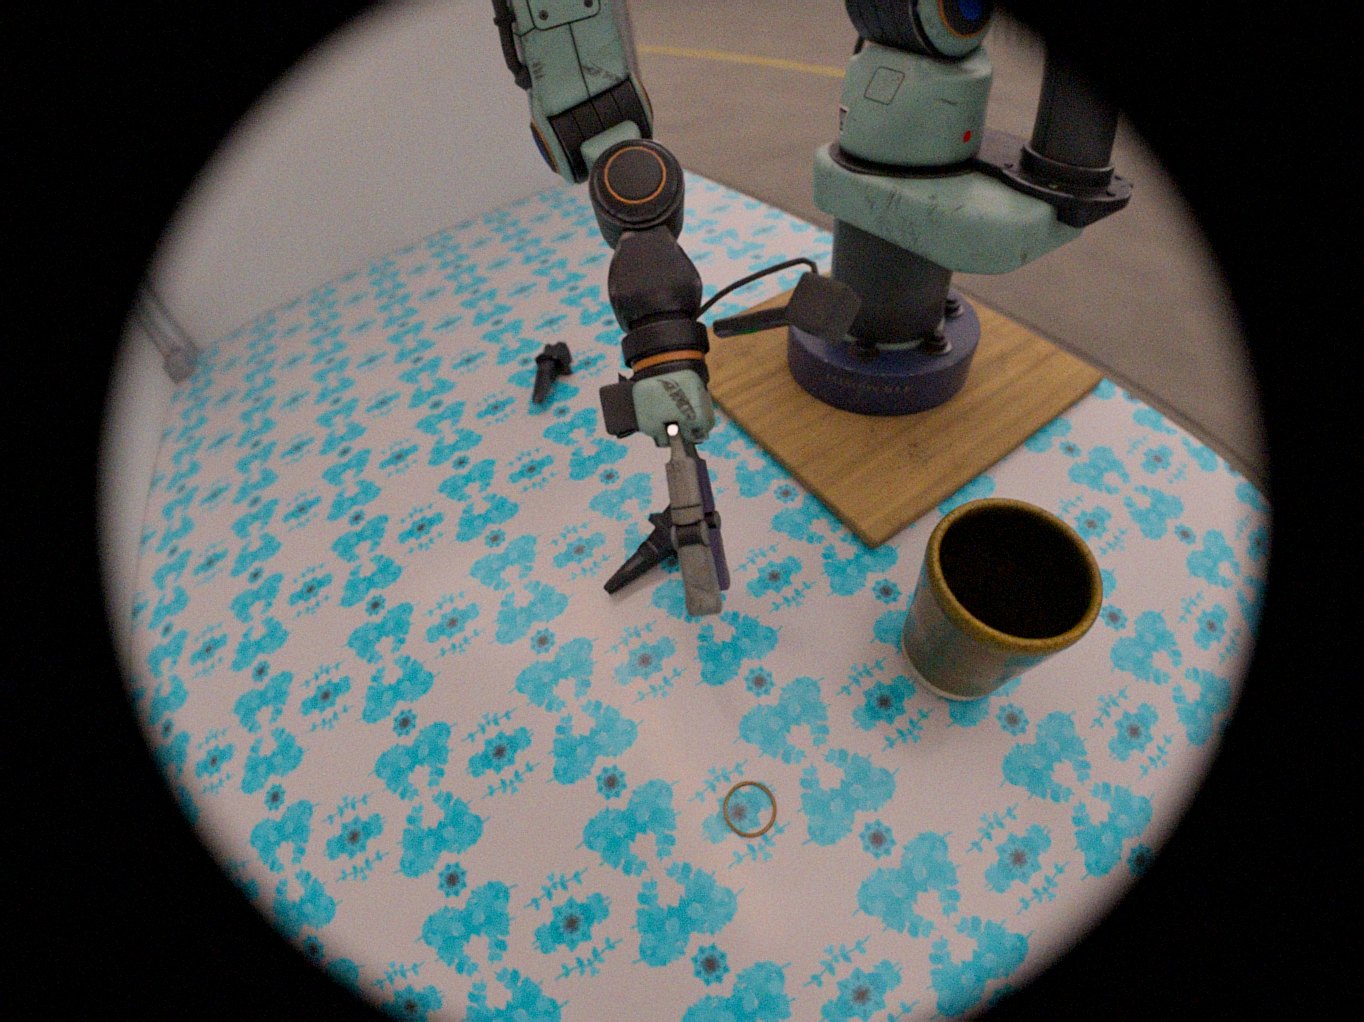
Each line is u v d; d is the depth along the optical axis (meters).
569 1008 0.229
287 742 0.335
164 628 0.412
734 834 0.274
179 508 0.515
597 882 0.267
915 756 0.285
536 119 0.242
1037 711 0.288
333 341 0.684
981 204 0.277
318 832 0.295
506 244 0.789
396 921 0.260
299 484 0.505
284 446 0.550
